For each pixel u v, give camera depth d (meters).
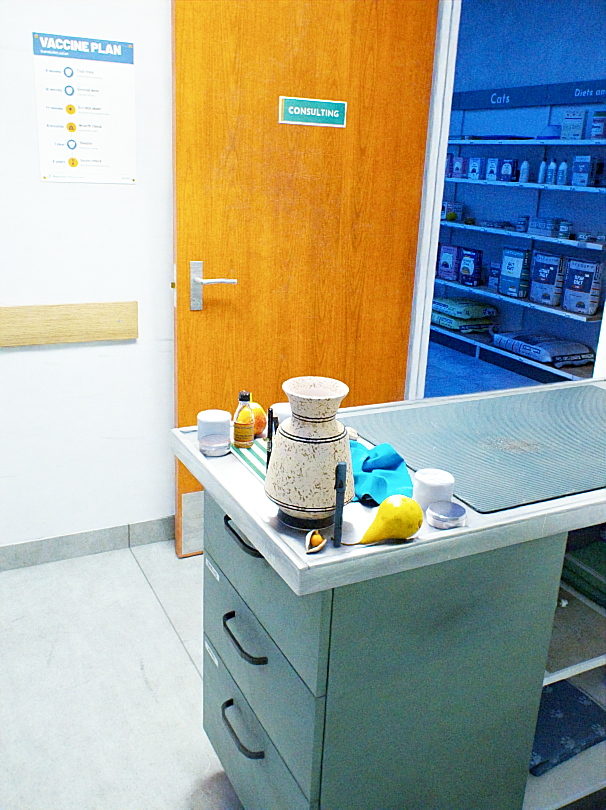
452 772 1.396
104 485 2.699
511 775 1.485
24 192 2.304
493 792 1.474
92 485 2.678
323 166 2.558
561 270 5.103
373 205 2.693
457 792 1.421
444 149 2.819
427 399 1.829
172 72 2.269
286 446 1.132
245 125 2.391
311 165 2.536
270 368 2.687
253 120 2.398
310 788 1.241
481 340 5.795
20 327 2.393
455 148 6.418
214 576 1.583
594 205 5.173
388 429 1.613
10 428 2.490
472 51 6.166
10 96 2.212
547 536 1.325
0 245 2.316
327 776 1.248
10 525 2.585
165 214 2.518
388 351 2.910
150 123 2.412
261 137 2.427
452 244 6.580
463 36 6.245
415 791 1.363
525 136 5.552
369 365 2.887
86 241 2.428
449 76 2.739
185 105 2.286
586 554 1.876
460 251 6.046
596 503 1.304
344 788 1.275
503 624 1.340
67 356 2.507
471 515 1.246
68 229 2.392
